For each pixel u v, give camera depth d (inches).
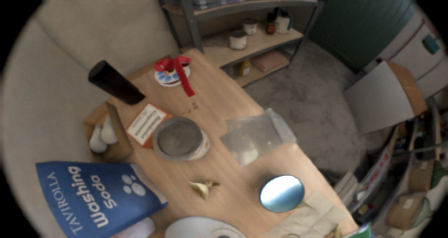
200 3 14.16
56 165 3.44
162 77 14.47
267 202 7.79
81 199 3.41
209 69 15.68
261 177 10.74
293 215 9.73
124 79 12.01
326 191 10.44
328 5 36.42
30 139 3.56
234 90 14.53
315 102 51.38
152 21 22.08
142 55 29.53
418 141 21.49
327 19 44.85
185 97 14.43
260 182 9.76
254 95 52.95
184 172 11.75
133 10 16.42
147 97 14.67
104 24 14.86
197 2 13.90
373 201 24.93
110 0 10.49
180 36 31.14
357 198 21.04
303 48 63.43
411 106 17.78
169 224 9.73
